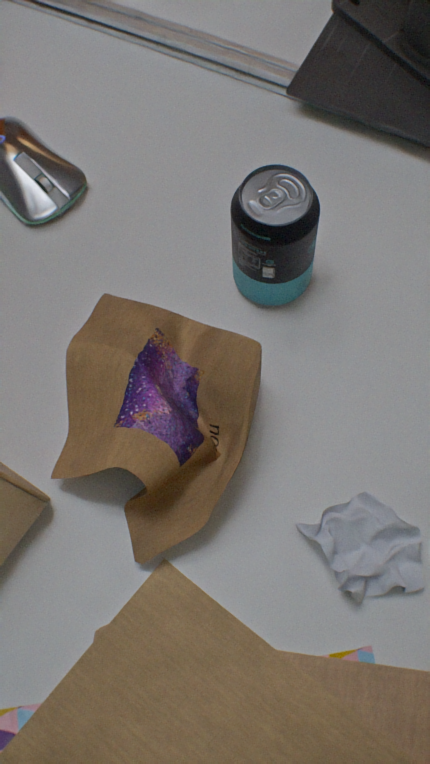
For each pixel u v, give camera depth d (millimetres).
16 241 631
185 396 568
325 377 576
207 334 577
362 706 489
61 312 605
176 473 543
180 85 684
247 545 532
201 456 535
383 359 579
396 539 526
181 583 523
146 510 542
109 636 510
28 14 725
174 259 618
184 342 588
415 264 608
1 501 482
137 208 638
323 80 646
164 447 502
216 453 553
